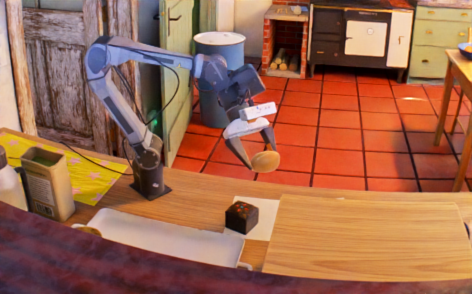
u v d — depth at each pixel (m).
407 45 4.186
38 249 0.497
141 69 2.632
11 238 0.506
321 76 4.540
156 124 2.818
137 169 1.051
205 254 0.821
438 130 2.932
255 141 3.135
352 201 0.758
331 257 0.601
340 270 0.568
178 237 0.874
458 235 0.615
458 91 4.024
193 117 3.504
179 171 1.166
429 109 3.633
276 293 0.460
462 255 0.561
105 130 2.557
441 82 4.221
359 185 2.522
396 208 0.721
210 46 3.156
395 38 4.201
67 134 2.625
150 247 0.830
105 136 2.566
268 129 1.006
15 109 1.456
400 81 4.293
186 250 0.831
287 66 4.730
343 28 4.299
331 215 0.715
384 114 3.574
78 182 1.059
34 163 0.850
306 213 0.724
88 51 0.942
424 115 3.514
